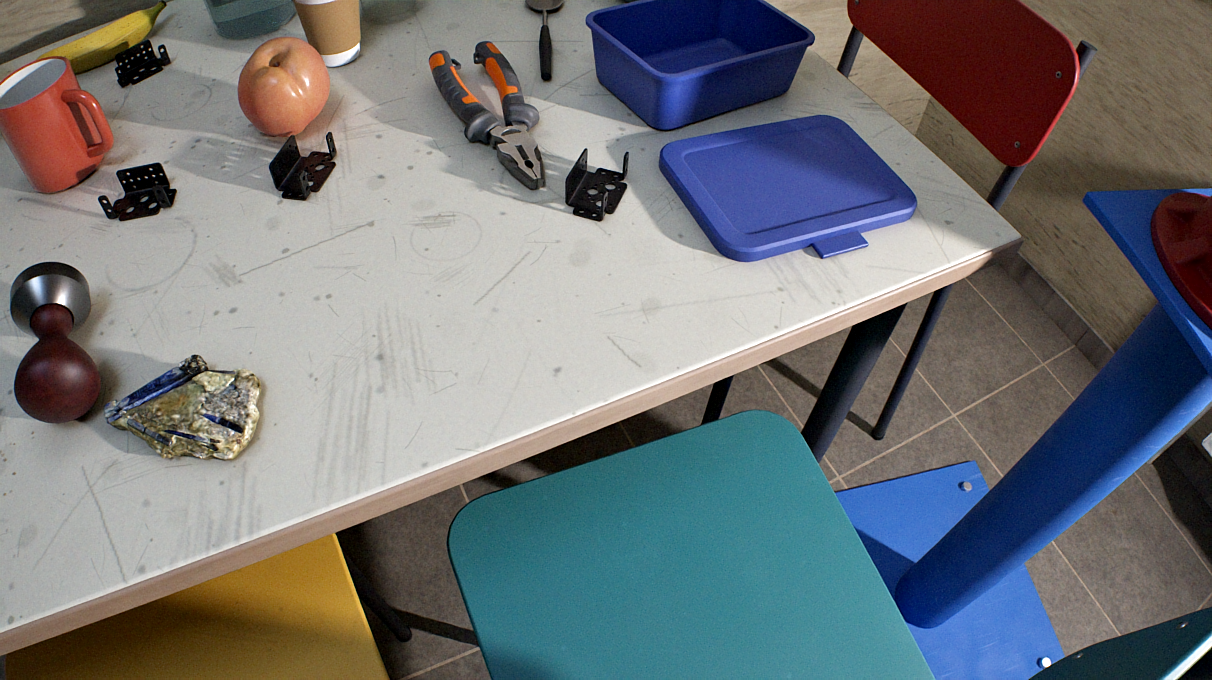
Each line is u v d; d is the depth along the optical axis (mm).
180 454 383
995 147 802
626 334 462
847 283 502
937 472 1249
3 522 350
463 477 413
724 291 489
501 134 557
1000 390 1385
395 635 1030
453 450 405
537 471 1227
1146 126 1145
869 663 618
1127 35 1107
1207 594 1116
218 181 536
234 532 365
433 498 1184
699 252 511
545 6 724
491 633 621
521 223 519
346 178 542
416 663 1018
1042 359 1443
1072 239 1403
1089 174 1306
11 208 514
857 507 1201
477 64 648
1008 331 1485
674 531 691
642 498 711
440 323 459
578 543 679
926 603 1018
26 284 389
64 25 696
